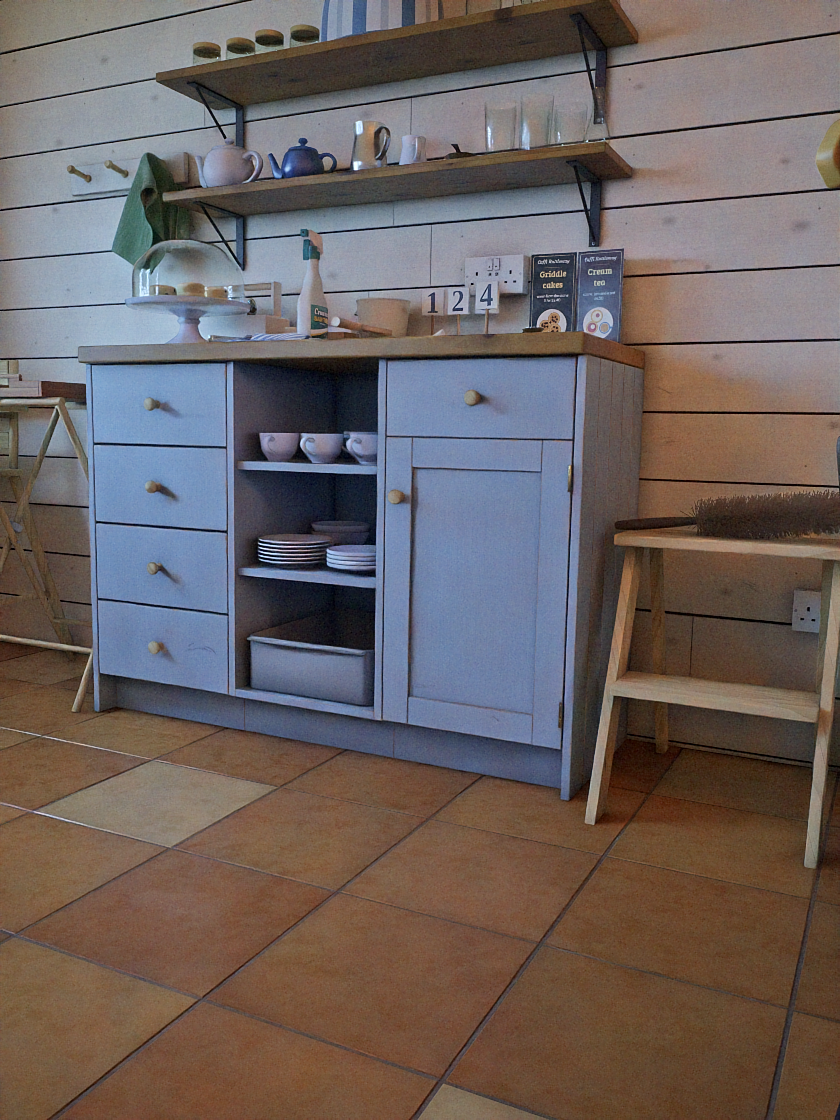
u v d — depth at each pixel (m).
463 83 2.325
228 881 1.559
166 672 2.345
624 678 1.885
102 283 2.885
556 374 1.836
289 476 2.392
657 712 2.179
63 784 1.965
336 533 2.377
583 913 1.475
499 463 1.906
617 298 2.120
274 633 2.347
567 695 1.897
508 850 1.693
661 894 1.541
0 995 1.237
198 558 2.263
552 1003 1.241
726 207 2.094
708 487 2.175
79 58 2.832
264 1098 1.056
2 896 1.496
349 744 2.205
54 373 3.010
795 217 2.037
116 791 1.934
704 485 2.178
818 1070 1.119
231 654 2.251
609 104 2.180
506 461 1.899
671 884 1.576
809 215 2.024
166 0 2.675
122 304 2.868
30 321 3.030
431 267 2.413
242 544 2.241
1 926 1.407
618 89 2.167
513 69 2.267
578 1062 1.125
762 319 2.087
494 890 1.544
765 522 1.845
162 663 2.347
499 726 1.968
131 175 2.767
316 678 2.175
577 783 1.962
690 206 2.127
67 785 1.960
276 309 2.528
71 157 2.885
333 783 1.998
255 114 2.589
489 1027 1.189
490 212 2.330
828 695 1.713
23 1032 1.163
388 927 1.423
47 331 3.003
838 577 1.765
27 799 1.884
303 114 2.526
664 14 2.107
